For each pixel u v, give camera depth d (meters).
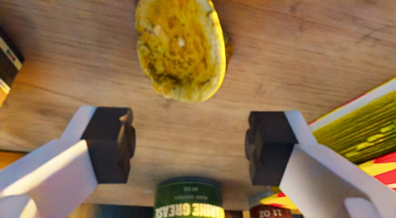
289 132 0.070
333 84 0.194
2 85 0.143
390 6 0.141
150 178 0.344
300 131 0.070
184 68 0.132
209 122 0.234
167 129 0.242
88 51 0.162
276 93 0.202
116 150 0.067
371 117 0.200
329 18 0.147
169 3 0.123
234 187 0.382
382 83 0.195
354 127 0.208
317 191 0.064
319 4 0.139
